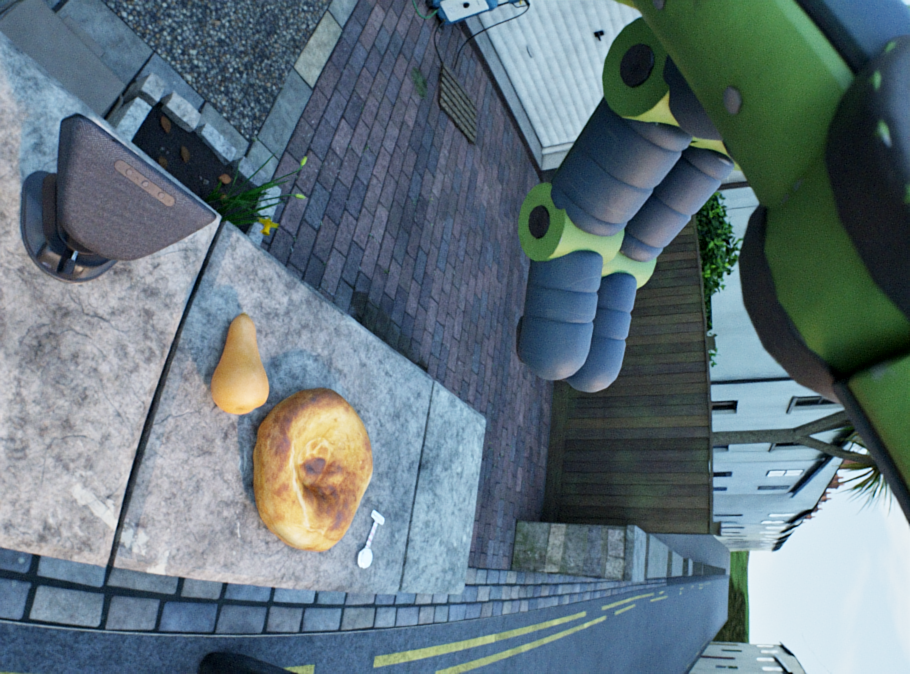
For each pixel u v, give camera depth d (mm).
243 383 513
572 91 4537
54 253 365
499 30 4039
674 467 4067
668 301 4748
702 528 3741
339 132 2240
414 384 937
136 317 462
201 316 539
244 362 527
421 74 2982
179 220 372
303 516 592
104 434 420
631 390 4544
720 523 3698
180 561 476
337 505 667
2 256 338
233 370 515
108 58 1216
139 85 1250
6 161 338
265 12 1811
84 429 402
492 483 3502
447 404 1047
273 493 561
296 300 680
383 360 854
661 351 4566
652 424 4315
